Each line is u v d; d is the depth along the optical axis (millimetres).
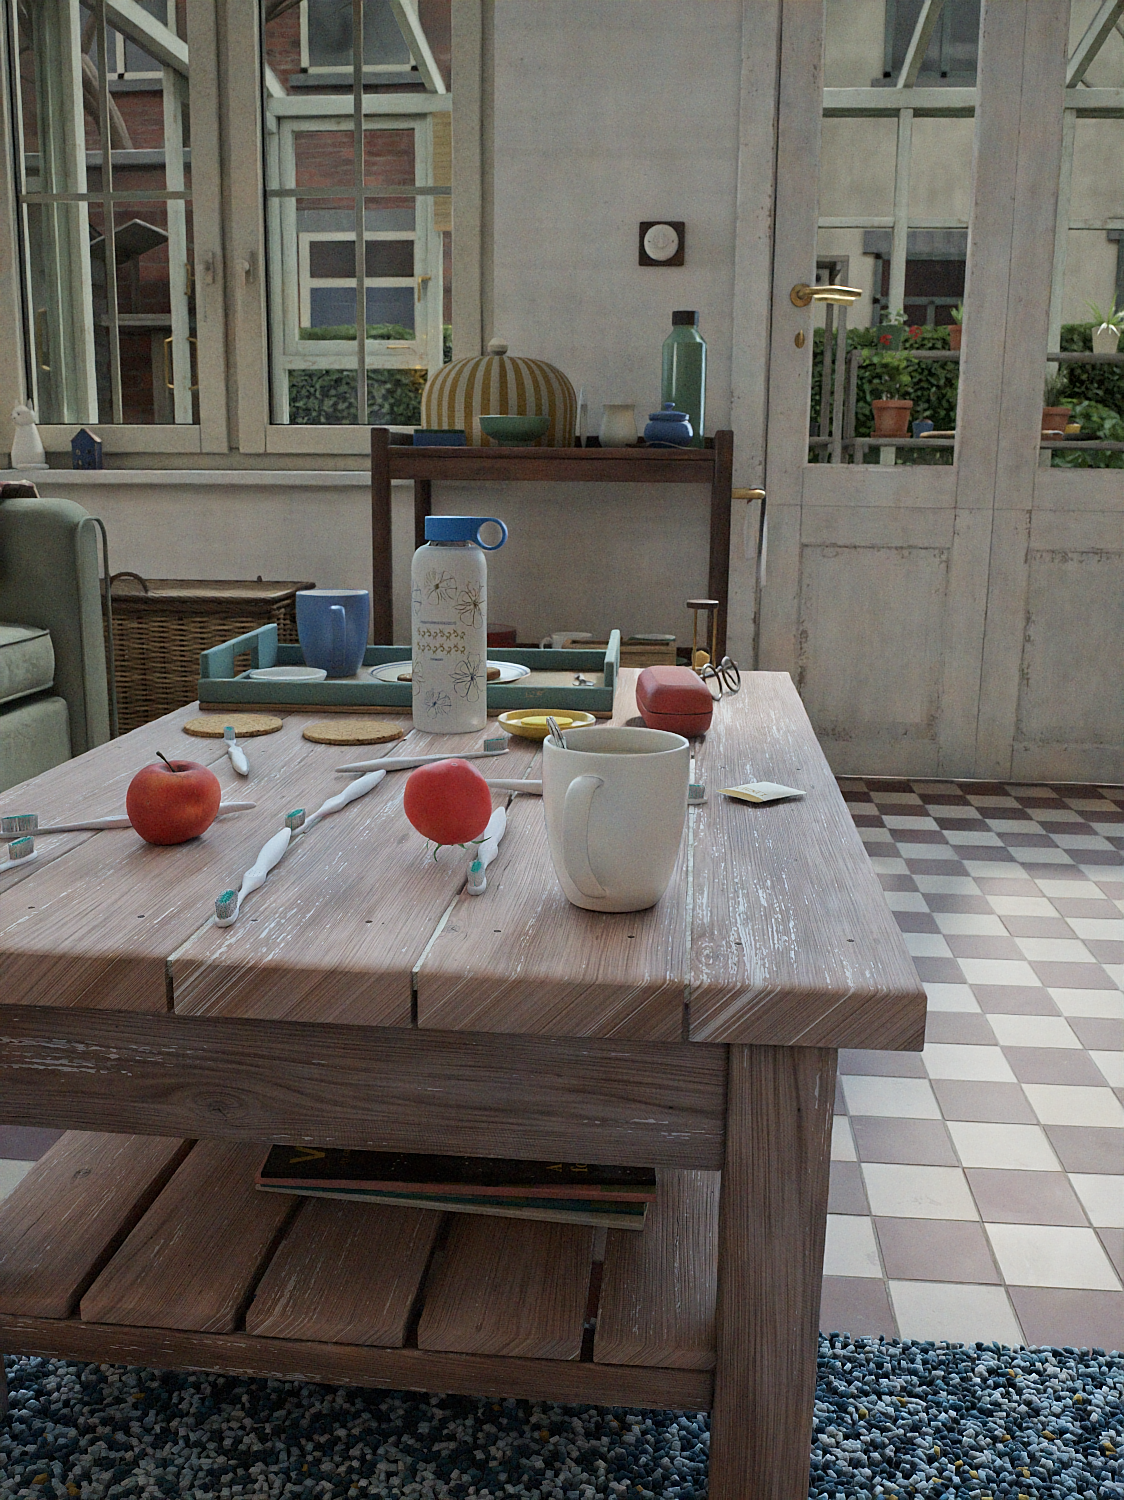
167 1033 819
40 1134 1368
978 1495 885
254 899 854
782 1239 797
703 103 2719
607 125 2746
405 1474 898
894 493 2846
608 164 2762
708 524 2896
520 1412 961
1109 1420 955
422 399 2719
